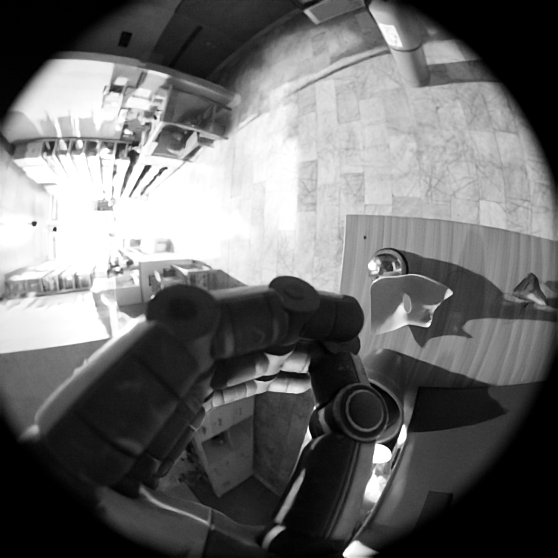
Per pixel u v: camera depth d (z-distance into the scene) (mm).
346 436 53
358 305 77
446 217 729
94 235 5997
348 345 92
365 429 53
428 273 290
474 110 414
